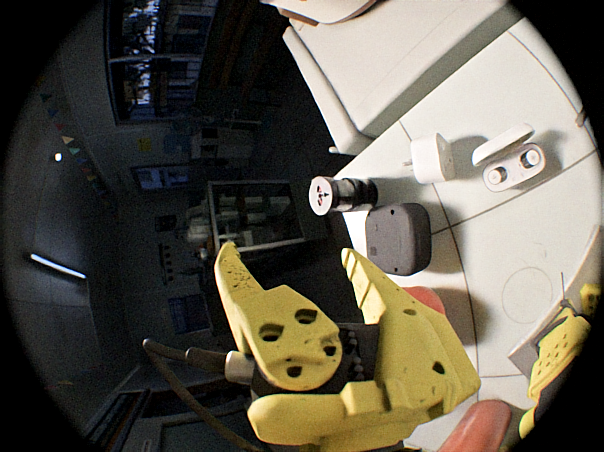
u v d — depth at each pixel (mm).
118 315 2549
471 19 100
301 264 2157
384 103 249
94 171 2173
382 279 90
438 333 52
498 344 137
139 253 3409
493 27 92
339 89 318
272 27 1301
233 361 55
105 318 2018
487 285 159
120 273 3076
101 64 995
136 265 3304
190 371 2451
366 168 298
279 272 2674
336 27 286
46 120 745
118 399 1219
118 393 1375
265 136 2619
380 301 76
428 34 158
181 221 4063
